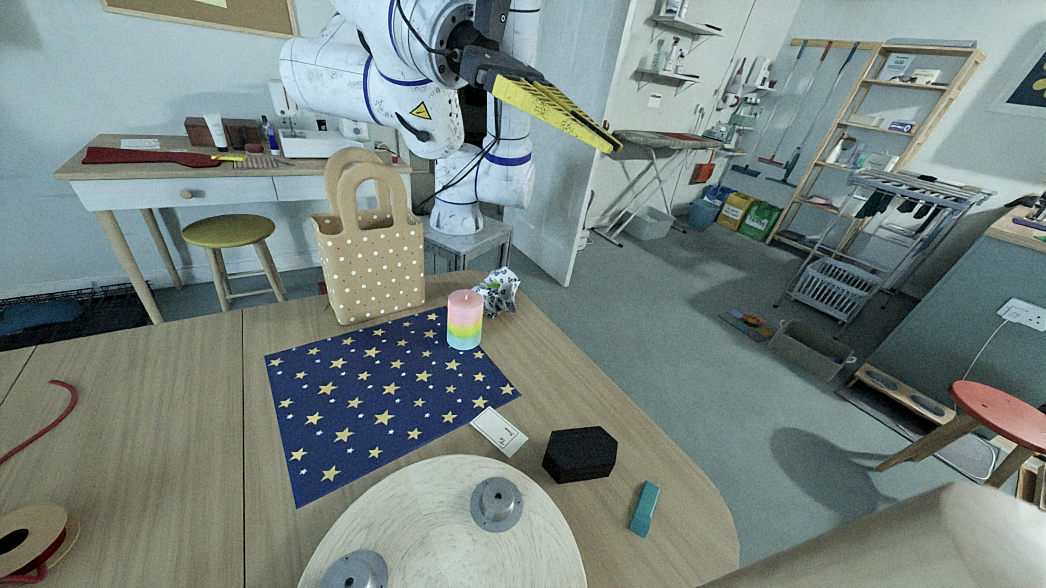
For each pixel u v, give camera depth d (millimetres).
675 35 2744
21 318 1326
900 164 2798
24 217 1441
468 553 388
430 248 1227
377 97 490
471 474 461
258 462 458
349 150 624
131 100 1432
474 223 1267
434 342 692
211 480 433
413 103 479
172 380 539
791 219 3701
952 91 2523
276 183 1393
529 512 433
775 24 3308
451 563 378
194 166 1255
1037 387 1584
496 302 783
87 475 418
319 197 1501
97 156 1202
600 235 3246
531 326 780
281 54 490
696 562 435
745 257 3308
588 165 1946
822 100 3354
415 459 492
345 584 343
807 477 1413
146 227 1660
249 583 359
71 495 399
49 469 418
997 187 2634
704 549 449
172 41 1409
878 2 2933
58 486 405
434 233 1241
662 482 517
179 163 1270
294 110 1435
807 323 2442
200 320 651
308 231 2052
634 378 1743
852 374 2014
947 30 2675
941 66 2733
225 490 426
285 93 1390
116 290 1708
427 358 654
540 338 750
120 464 433
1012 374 1635
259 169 1342
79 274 1620
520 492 451
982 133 2639
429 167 4099
